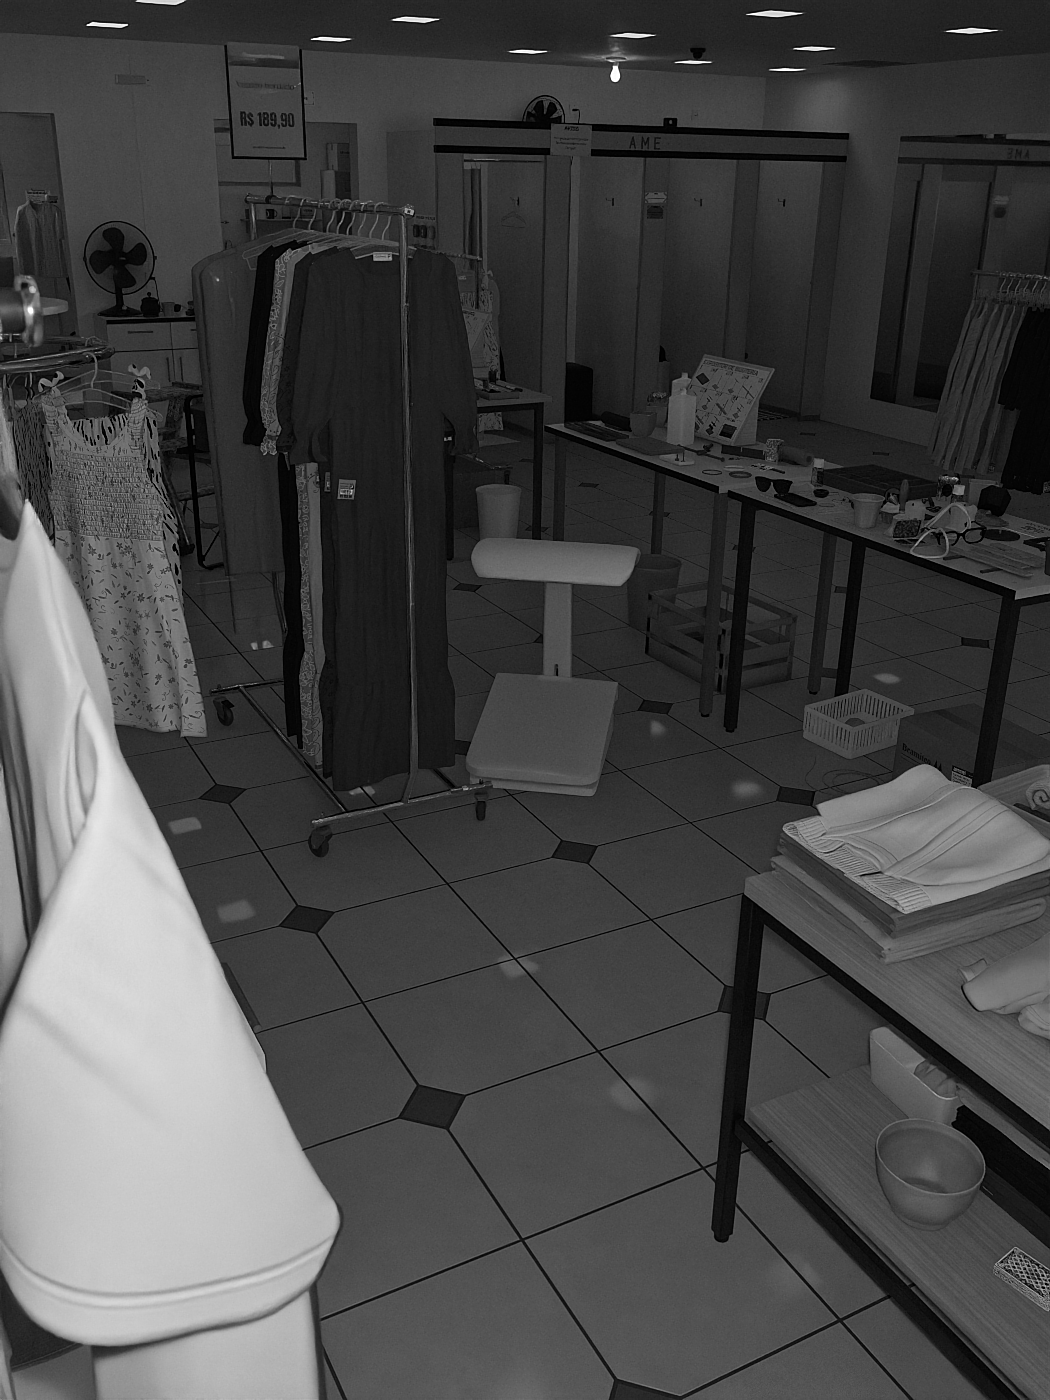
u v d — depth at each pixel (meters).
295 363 3.180
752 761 4.215
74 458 3.174
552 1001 2.977
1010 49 7.692
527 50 8.200
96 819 0.444
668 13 6.252
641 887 3.458
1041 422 5.927
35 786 0.507
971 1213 1.983
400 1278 2.223
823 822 1.978
